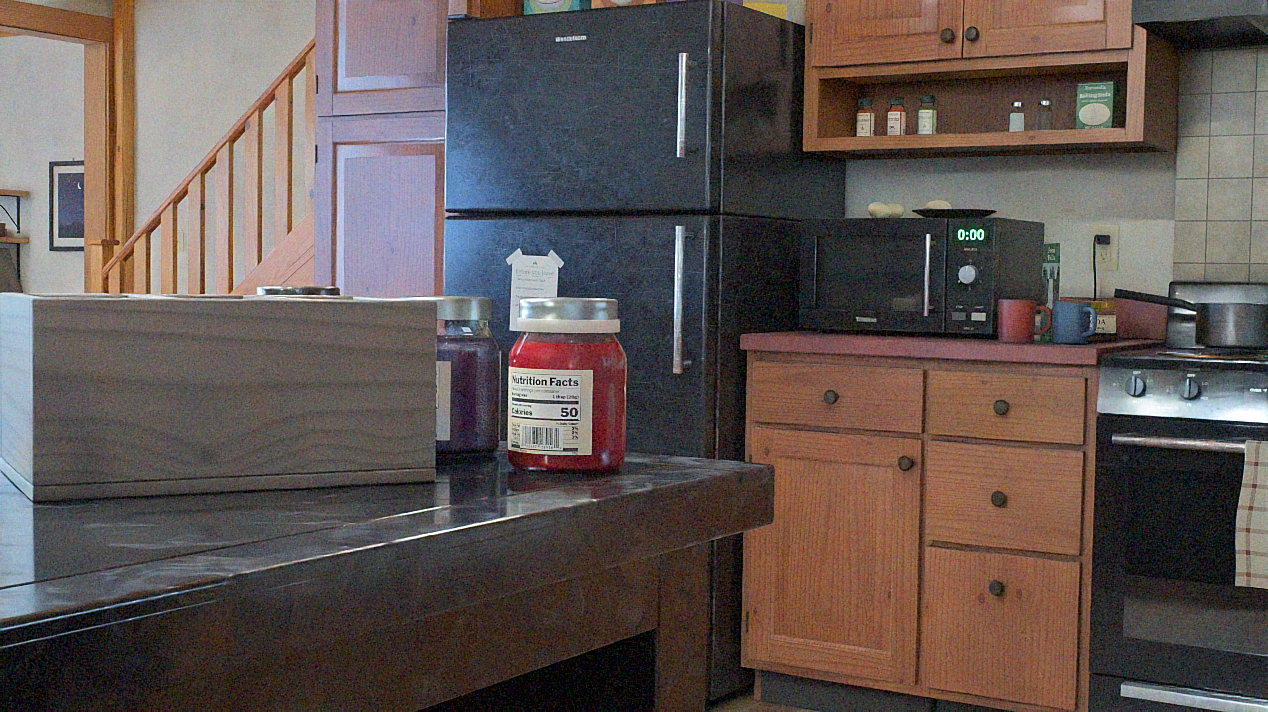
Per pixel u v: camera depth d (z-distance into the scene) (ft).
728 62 12.227
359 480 2.933
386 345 2.944
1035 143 12.213
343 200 14.675
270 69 29.267
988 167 13.504
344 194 14.661
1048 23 12.090
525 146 12.939
